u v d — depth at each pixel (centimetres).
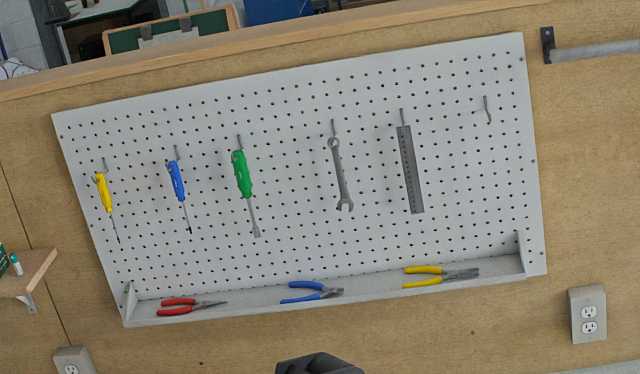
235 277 167.3
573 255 162.1
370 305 171.1
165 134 154.7
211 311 162.5
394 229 159.4
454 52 143.2
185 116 152.8
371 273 163.7
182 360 181.9
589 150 152.1
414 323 172.2
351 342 175.6
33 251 171.5
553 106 149.0
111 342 181.6
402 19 143.8
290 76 147.7
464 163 152.2
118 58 158.1
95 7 755.3
